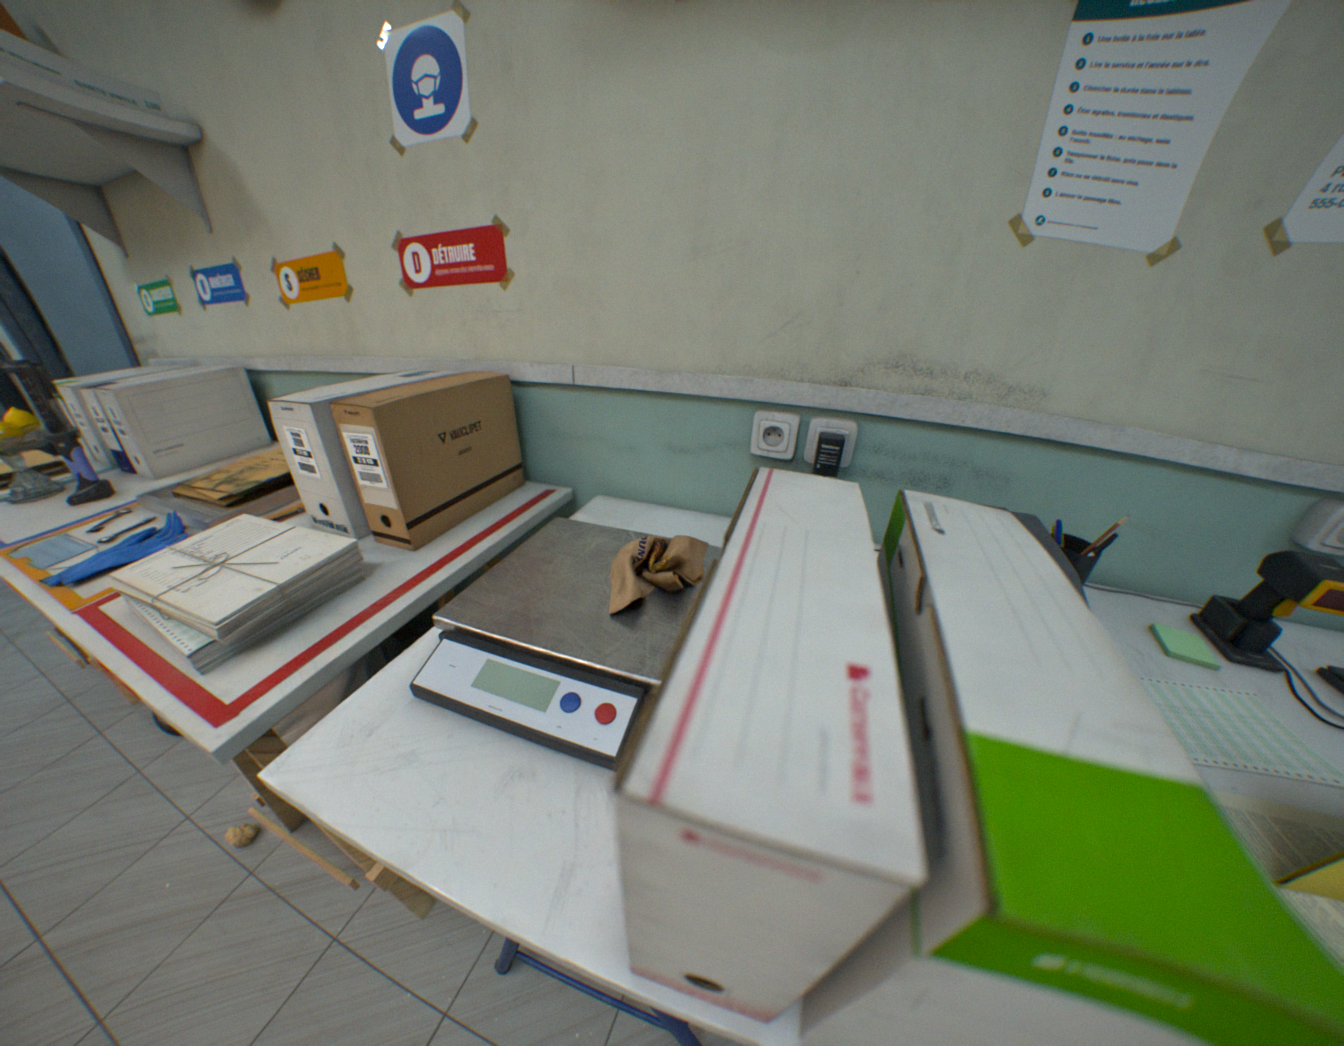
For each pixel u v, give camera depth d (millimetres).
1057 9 402
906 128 519
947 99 486
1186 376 526
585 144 660
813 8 482
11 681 1223
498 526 811
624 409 871
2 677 1234
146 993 635
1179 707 451
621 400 864
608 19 558
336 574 589
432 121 711
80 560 656
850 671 183
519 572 598
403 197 803
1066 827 120
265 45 724
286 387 1198
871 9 463
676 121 605
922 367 658
